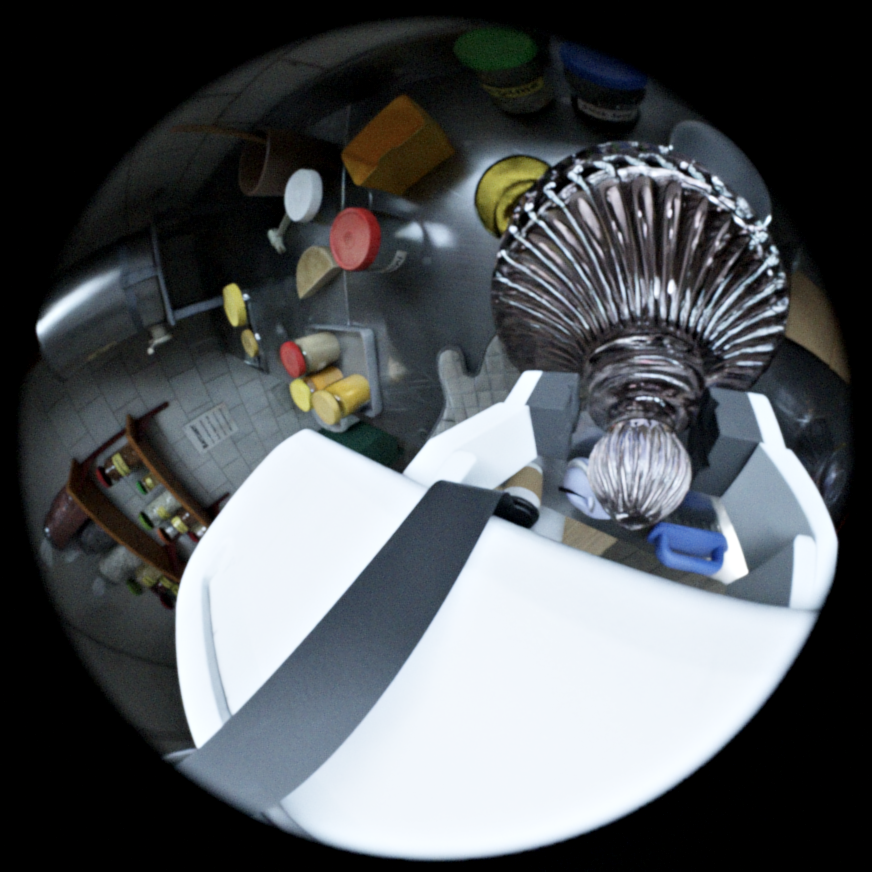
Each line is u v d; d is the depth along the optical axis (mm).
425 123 111
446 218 222
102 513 373
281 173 169
